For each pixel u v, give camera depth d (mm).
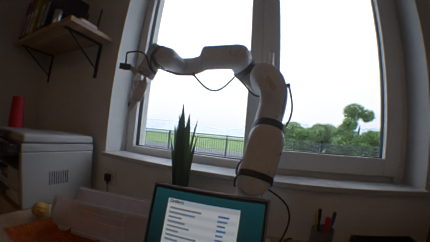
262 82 576
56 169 772
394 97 726
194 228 497
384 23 751
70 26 853
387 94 738
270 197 741
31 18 993
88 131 1073
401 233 559
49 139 738
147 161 885
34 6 1005
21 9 1049
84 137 927
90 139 963
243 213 488
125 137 1166
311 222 683
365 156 780
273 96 571
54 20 908
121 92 1105
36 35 920
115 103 1067
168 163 894
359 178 771
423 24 577
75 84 1152
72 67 1183
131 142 1156
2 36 964
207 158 1001
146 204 672
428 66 569
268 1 944
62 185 800
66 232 537
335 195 665
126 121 1166
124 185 959
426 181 547
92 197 678
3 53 995
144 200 681
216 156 1015
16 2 998
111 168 995
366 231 610
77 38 1001
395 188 595
